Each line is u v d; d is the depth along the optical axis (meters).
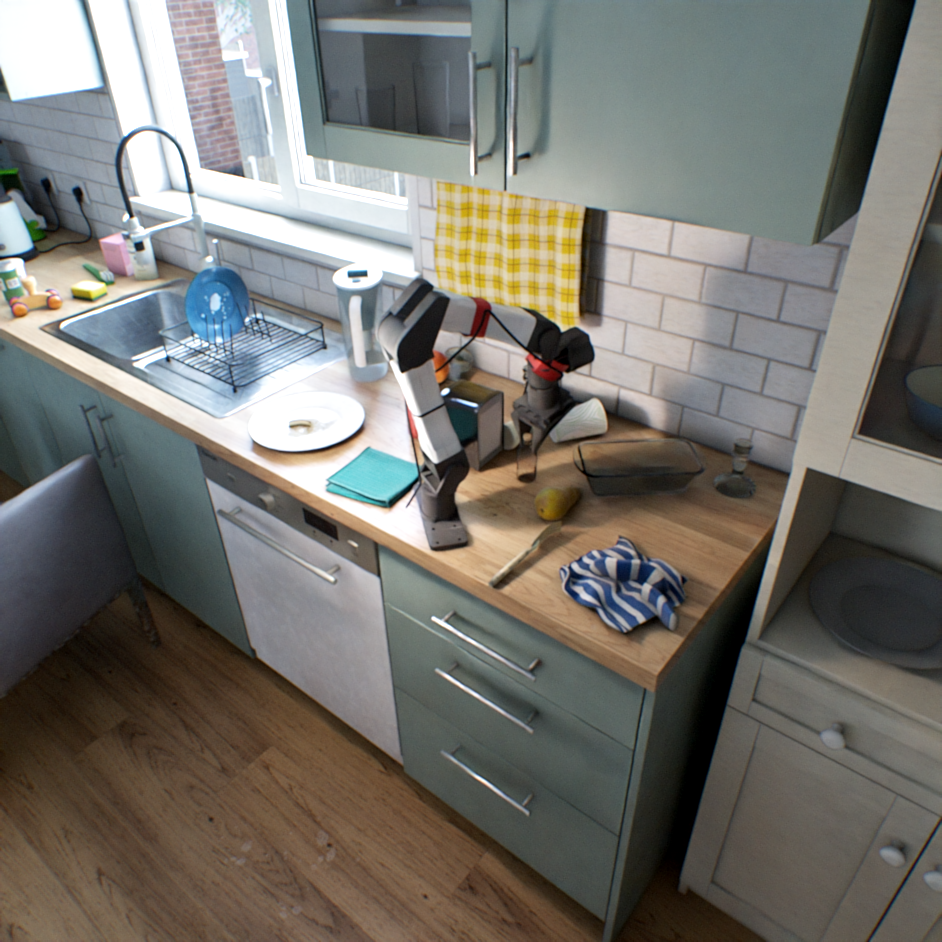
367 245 2.099
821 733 1.206
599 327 1.638
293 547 1.732
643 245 1.484
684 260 1.447
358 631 1.719
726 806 1.481
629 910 1.684
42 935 1.731
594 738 1.325
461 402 1.499
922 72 0.764
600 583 1.255
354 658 1.798
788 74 0.898
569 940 1.682
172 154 2.576
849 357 0.939
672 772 1.501
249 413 1.794
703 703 1.499
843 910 1.405
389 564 1.496
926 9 0.740
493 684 1.456
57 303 2.350
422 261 1.883
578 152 1.116
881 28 0.873
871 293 0.889
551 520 1.425
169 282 2.517
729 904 1.623
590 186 1.129
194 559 2.174
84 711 2.239
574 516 1.432
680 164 1.029
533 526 1.413
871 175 0.834
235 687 2.292
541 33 1.068
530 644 1.318
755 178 0.976
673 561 1.320
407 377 1.221
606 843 1.460
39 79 2.265
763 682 1.283
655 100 1.011
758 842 1.482
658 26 0.966
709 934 1.682
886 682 1.182
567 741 1.384
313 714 2.201
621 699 1.228
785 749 1.311
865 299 0.896
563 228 1.501
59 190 2.946
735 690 1.322
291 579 1.819
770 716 1.298
